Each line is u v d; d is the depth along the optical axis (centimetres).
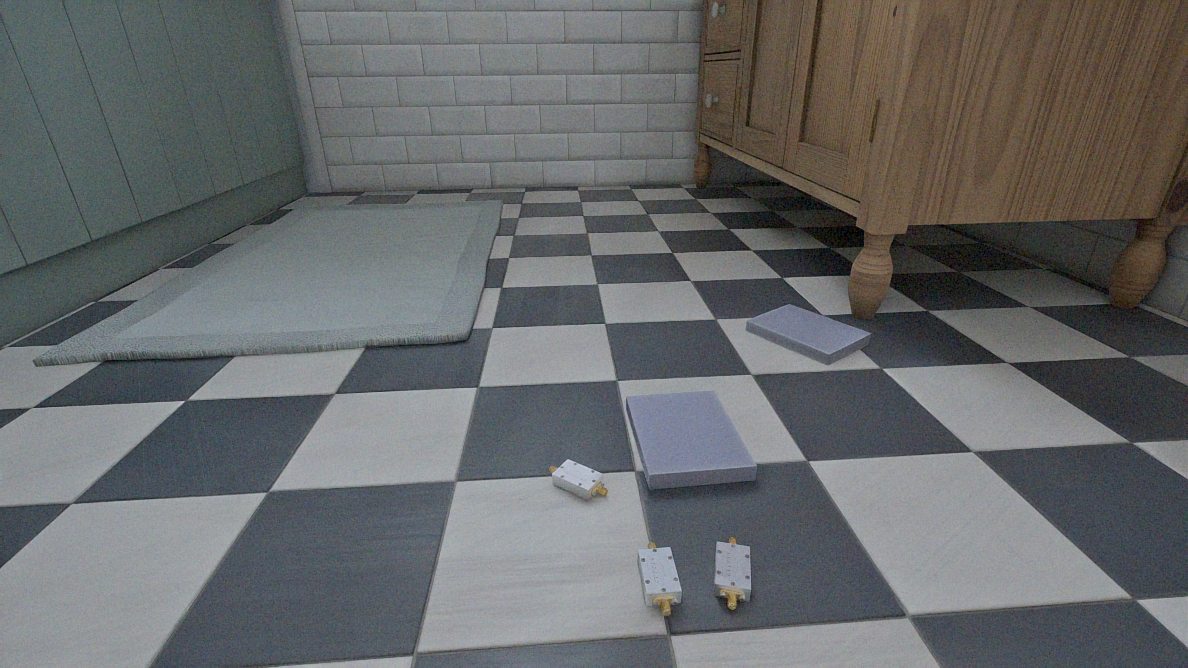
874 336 70.5
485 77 147.9
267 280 89.3
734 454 46.8
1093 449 49.4
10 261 69.9
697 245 107.4
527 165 158.1
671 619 34.5
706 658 32.2
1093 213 71.0
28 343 70.6
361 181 156.4
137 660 32.4
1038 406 55.7
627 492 44.9
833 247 105.6
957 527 41.2
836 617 34.5
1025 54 62.2
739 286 87.0
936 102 63.7
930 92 62.6
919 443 50.4
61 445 51.2
